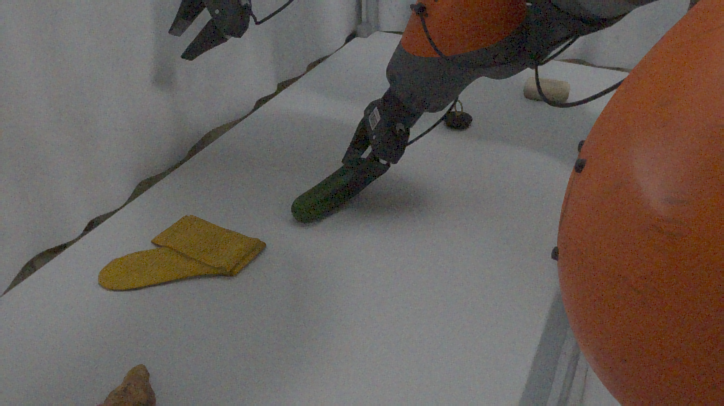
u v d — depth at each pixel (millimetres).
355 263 793
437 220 866
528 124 1094
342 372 650
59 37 739
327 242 828
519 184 938
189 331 700
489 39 704
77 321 714
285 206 897
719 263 151
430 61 734
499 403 617
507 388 632
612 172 185
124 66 856
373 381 641
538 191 922
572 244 199
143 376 619
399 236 837
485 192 921
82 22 770
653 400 177
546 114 1125
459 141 1047
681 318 159
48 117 762
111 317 719
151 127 928
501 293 745
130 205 903
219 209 893
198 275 770
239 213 884
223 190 933
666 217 162
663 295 162
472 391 629
